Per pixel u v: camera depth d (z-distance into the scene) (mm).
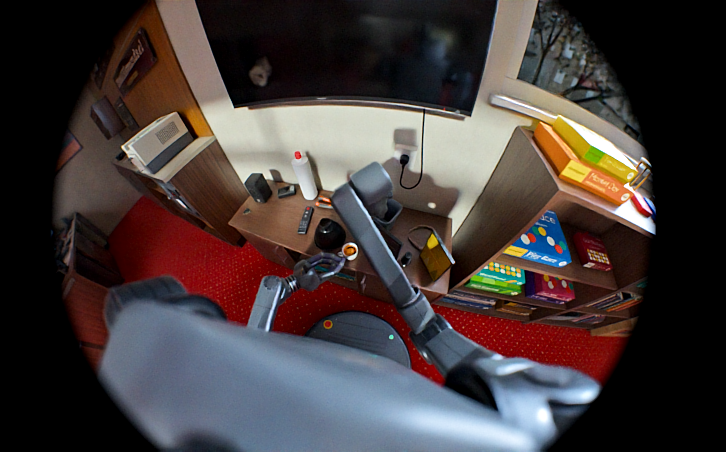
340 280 1187
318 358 98
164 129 758
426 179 755
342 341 802
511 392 74
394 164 709
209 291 1228
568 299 538
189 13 355
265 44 417
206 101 760
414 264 733
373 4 279
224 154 1097
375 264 386
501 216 484
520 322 914
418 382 101
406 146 650
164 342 61
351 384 63
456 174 676
